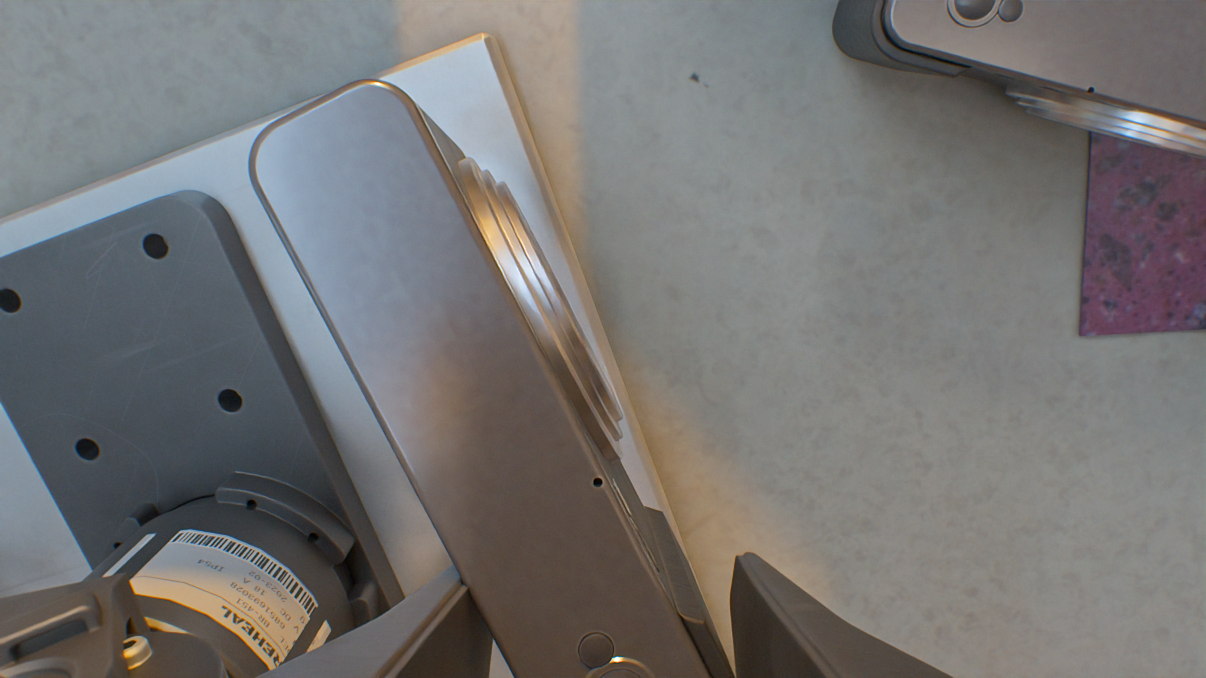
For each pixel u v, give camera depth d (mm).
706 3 226
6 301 239
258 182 112
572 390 123
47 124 243
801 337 247
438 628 102
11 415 244
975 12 170
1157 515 255
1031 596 264
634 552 118
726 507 262
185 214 227
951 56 173
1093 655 268
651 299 247
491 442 116
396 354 115
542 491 117
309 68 236
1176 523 255
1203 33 169
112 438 244
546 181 235
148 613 192
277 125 112
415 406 115
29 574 268
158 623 191
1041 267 239
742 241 241
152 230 228
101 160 245
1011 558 261
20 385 241
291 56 235
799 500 260
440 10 230
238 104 239
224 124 241
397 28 232
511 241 124
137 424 243
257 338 234
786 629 102
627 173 238
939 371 248
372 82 112
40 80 240
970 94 229
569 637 118
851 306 244
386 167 113
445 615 105
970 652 269
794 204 238
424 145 113
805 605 108
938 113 230
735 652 138
